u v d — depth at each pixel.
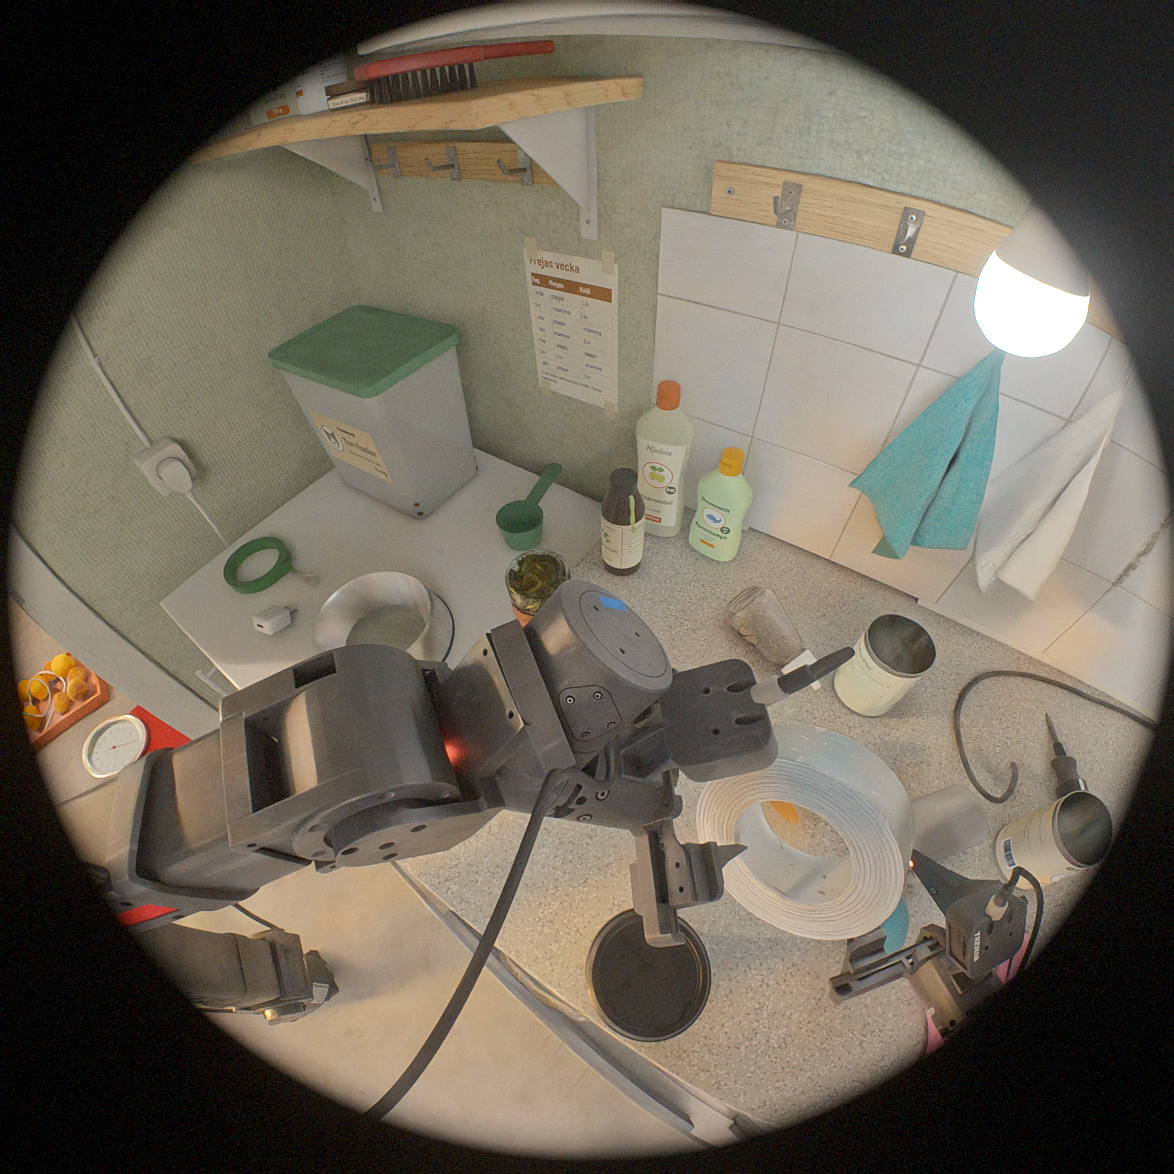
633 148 0.483
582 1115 0.403
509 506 0.806
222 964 0.312
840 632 0.633
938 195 0.368
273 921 0.516
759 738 0.212
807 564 0.704
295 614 0.741
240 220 0.663
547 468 0.858
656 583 0.692
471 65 0.371
